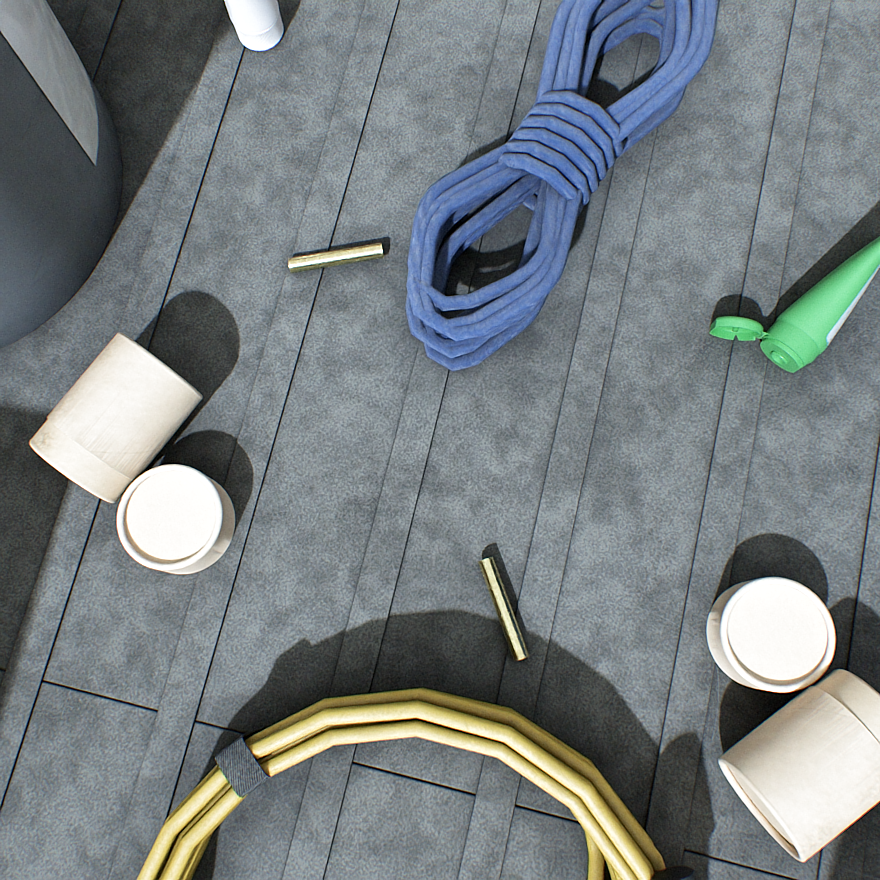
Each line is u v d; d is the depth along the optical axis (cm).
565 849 53.8
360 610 57.0
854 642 55.4
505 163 57.5
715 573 56.6
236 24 63.6
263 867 54.2
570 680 55.8
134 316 61.9
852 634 55.6
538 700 55.7
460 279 61.6
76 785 55.6
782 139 62.8
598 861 52.5
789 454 58.3
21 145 50.2
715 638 53.9
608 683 55.7
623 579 57.0
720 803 54.0
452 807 54.5
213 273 62.6
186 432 60.2
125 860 54.4
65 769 55.9
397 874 53.8
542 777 49.2
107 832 55.0
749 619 53.2
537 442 59.2
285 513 58.8
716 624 53.8
